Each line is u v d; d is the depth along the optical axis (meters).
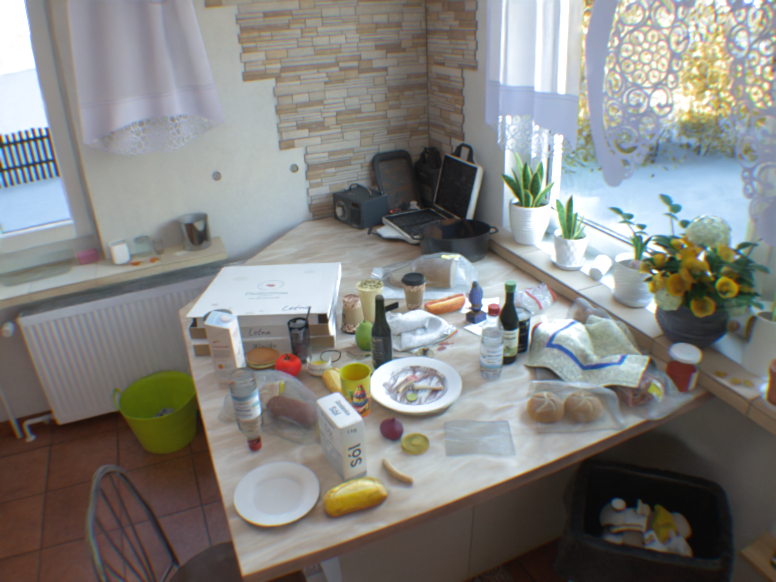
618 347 1.589
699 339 1.489
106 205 2.422
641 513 1.526
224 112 2.467
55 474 2.380
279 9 2.366
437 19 2.539
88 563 1.952
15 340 2.480
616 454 2.054
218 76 2.394
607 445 1.349
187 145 2.462
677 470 1.767
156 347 2.638
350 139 2.740
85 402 2.599
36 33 2.104
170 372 2.668
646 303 1.773
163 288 2.537
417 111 2.820
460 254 2.236
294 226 2.822
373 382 1.545
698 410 1.641
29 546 2.012
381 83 2.688
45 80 2.193
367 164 2.832
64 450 2.525
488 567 1.876
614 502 1.572
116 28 2.042
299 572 1.427
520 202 2.283
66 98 2.275
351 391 1.412
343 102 2.656
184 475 2.374
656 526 1.482
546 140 2.248
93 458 2.476
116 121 2.176
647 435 1.878
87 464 2.440
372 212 2.663
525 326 1.643
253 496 1.223
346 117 2.686
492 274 2.178
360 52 2.585
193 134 2.453
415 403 1.480
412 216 2.702
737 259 1.477
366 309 1.872
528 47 1.899
